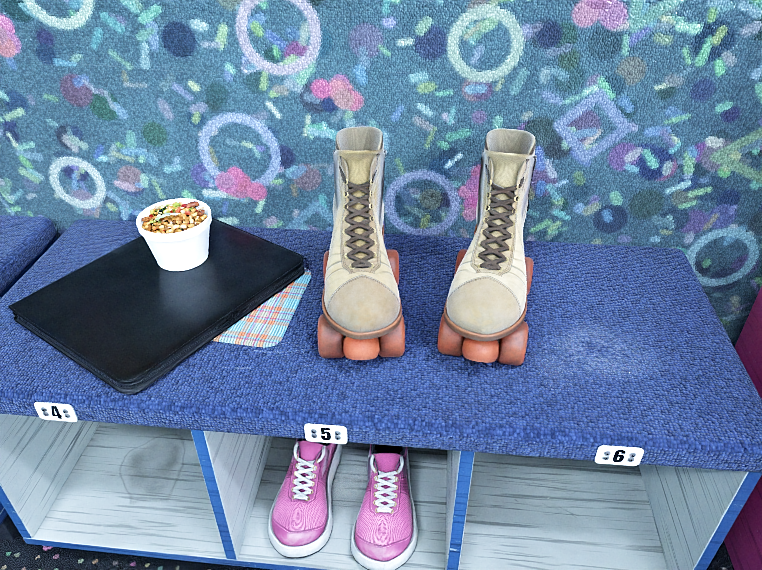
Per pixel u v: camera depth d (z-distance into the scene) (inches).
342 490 41.31
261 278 35.11
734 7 31.53
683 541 34.69
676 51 33.08
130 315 32.49
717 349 31.81
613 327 33.26
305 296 35.60
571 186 38.31
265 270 35.74
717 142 35.74
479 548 37.90
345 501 40.63
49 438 39.73
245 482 38.20
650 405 28.75
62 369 30.85
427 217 40.63
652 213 38.81
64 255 39.16
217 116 37.95
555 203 39.10
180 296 33.81
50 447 39.89
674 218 38.86
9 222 42.53
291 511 37.73
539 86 34.93
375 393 29.47
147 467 42.84
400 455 39.25
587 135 36.31
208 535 38.67
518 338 29.59
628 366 30.85
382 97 36.23
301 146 38.57
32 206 43.27
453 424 27.99
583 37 33.16
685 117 35.10
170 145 39.42
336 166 30.30
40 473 38.95
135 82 37.18
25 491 37.52
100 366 29.49
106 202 42.45
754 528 38.03
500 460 43.21
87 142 39.88
